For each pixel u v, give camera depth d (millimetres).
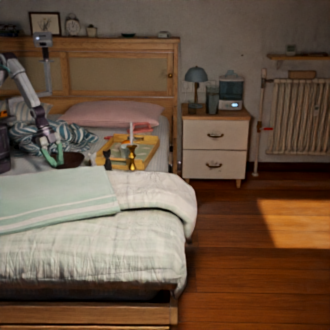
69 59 3073
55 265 1331
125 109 2765
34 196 1517
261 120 3399
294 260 2345
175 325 1470
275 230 2643
